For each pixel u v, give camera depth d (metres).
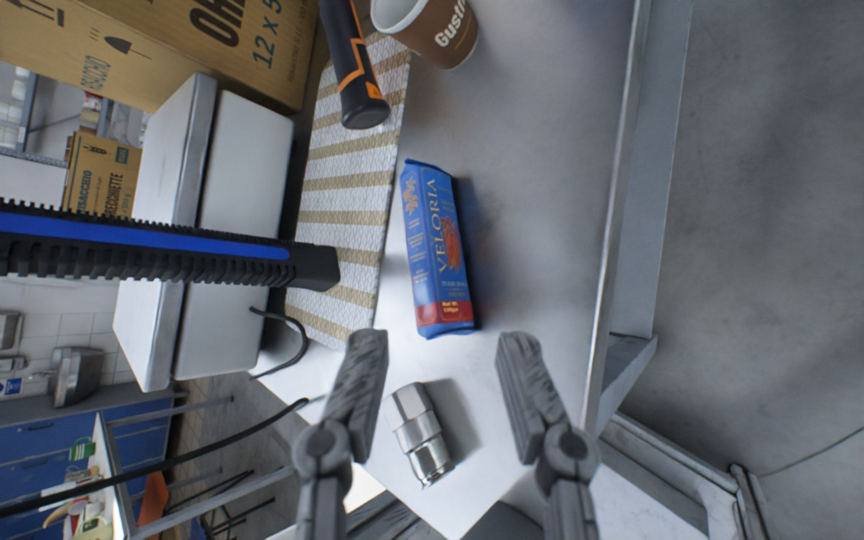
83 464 2.634
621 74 0.163
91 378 2.786
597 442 0.741
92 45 0.310
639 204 0.723
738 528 0.544
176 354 0.303
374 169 0.278
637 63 0.173
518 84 0.201
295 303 0.339
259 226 0.344
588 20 0.177
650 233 0.703
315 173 0.343
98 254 0.174
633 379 0.479
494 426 0.185
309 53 0.386
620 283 0.729
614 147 0.161
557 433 0.073
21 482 2.389
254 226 0.340
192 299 0.305
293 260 0.263
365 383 0.084
